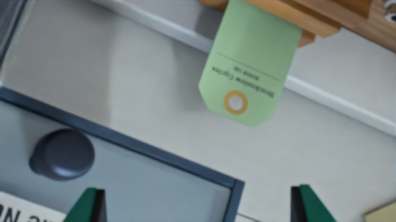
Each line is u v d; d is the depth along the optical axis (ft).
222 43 2.137
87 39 2.152
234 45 2.150
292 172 2.333
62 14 2.136
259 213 2.264
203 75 2.107
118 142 1.536
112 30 2.186
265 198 2.281
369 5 2.119
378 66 2.442
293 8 2.132
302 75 2.324
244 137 2.290
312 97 2.376
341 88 2.371
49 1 2.128
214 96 2.112
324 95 2.352
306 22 2.171
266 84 2.175
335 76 2.370
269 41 2.192
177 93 2.230
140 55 2.206
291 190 0.791
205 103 2.260
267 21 2.196
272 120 2.338
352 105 2.379
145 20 2.189
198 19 2.219
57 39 2.117
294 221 0.767
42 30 2.105
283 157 2.330
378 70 2.439
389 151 2.488
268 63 2.184
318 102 2.415
